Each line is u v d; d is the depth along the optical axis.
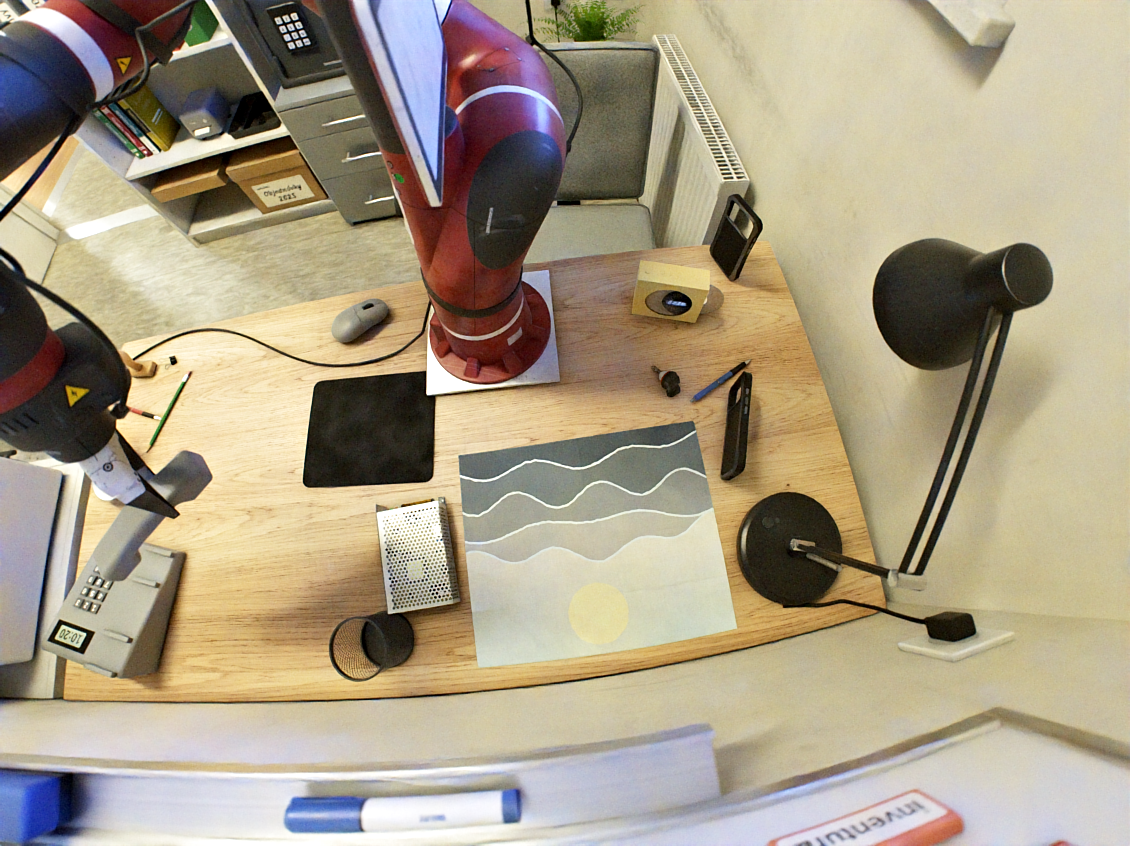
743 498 0.657
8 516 0.559
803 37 0.632
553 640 0.590
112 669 0.495
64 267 1.782
